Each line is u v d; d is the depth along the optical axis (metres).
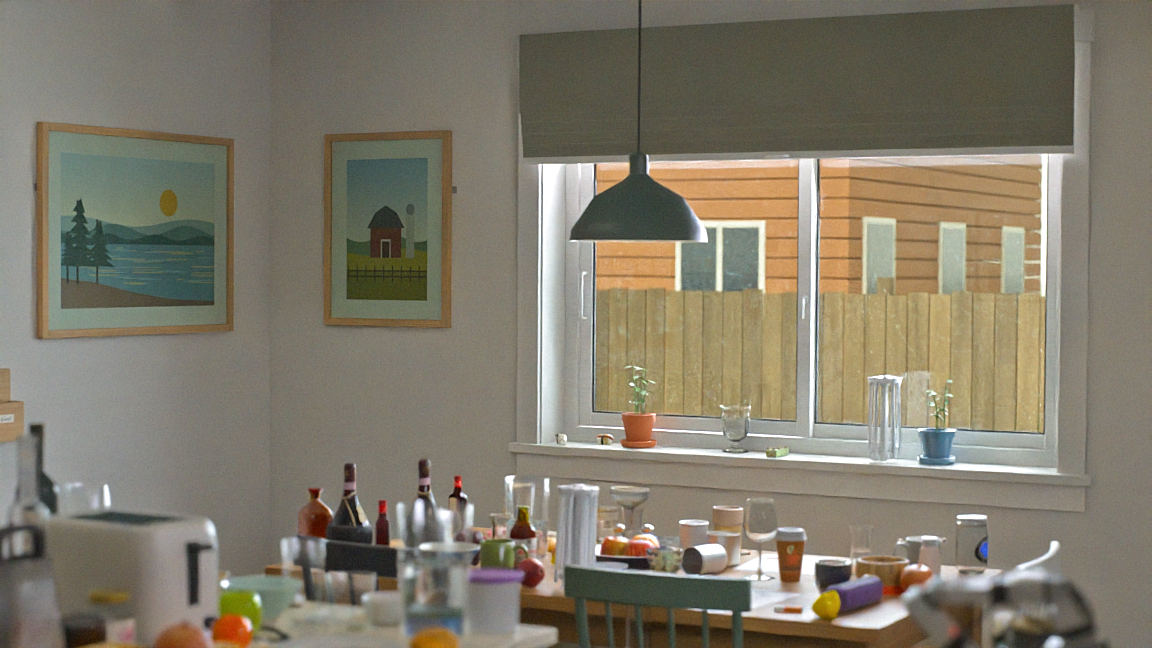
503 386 6.098
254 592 3.070
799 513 5.629
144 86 5.966
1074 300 5.215
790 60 5.539
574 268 6.127
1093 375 5.211
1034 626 2.610
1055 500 5.254
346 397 6.388
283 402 6.512
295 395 6.487
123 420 5.915
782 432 5.812
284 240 6.495
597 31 5.835
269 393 6.539
